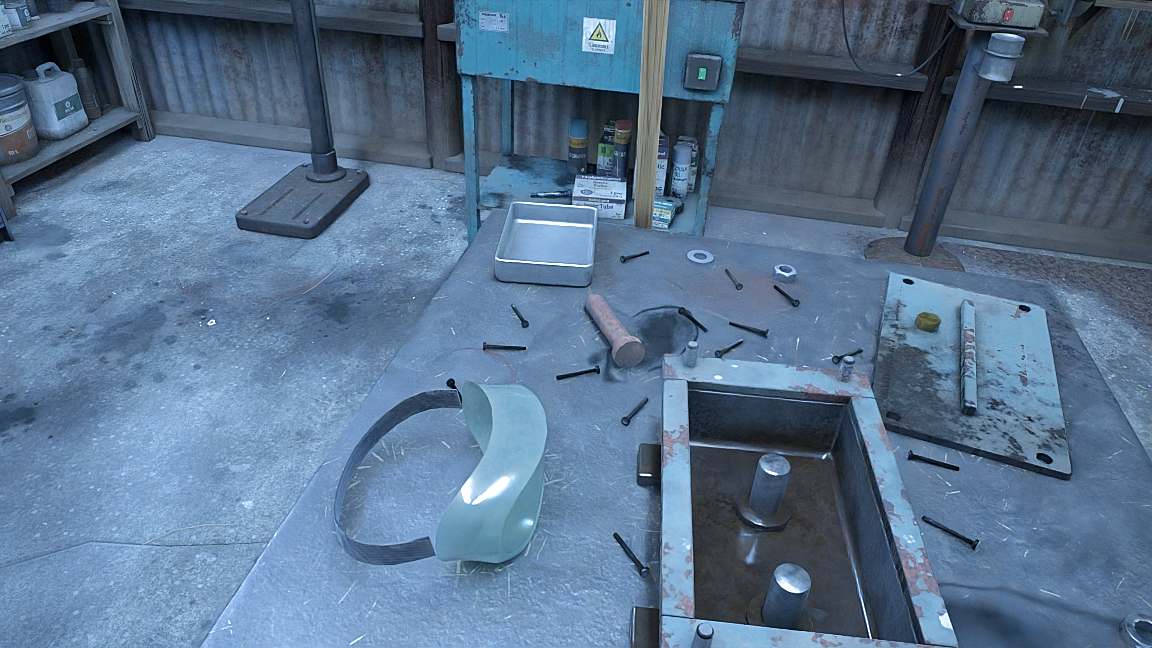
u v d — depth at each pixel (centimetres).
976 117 238.1
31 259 245.9
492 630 51.2
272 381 202.0
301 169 299.5
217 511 165.7
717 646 42.7
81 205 277.5
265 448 181.9
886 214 290.8
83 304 226.7
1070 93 252.8
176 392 196.7
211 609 146.2
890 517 51.1
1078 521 61.5
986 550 58.7
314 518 58.2
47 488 168.6
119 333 216.0
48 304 225.9
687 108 296.2
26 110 272.3
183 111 343.4
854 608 52.7
